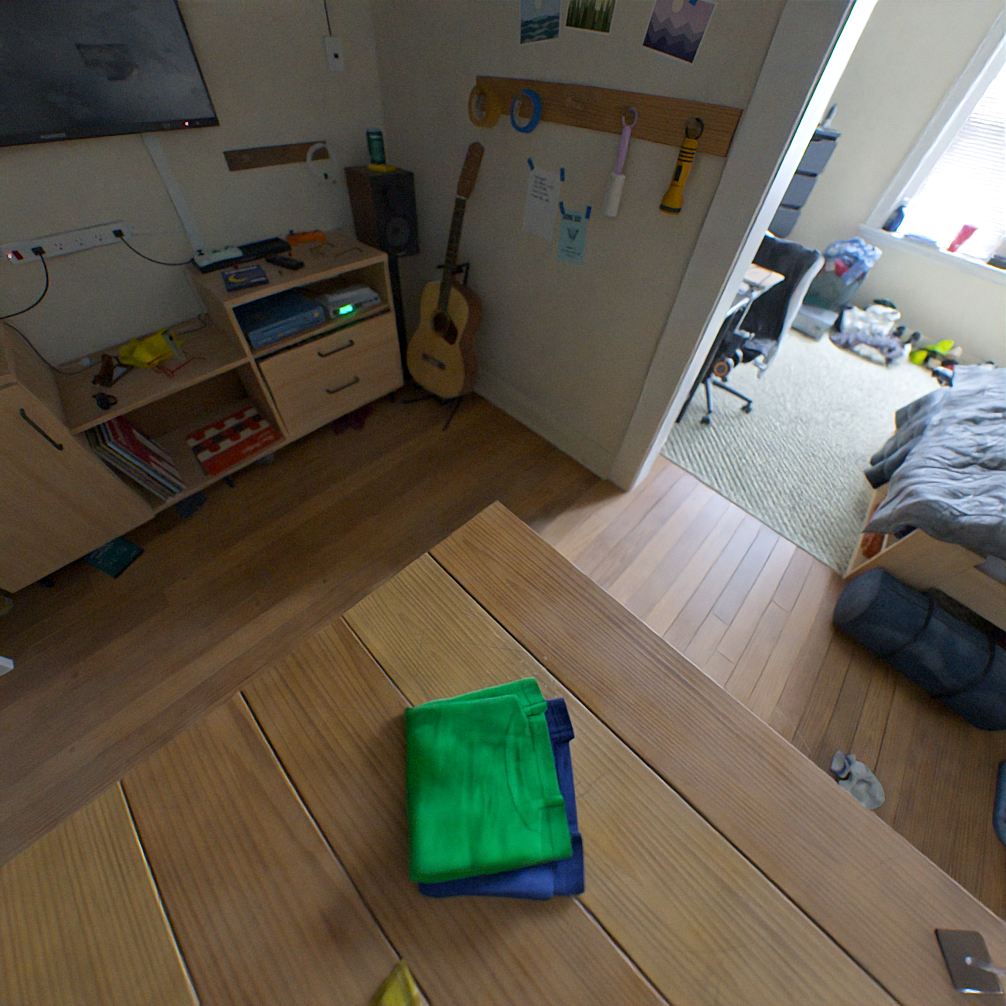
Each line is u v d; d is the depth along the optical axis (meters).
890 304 2.730
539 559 0.583
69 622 1.153
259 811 0.367
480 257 1.541
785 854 0.365
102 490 1.136
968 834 0.923
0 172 0.891
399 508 1.540
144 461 1.209
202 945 0.300
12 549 1.033
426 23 1.113
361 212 1.466
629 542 1.504
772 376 2.395
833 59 0.627
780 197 0.867
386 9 1.176
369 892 0.334
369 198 1.366
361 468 1.660
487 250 1.494
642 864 0.359
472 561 0.574
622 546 1.491
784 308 1.689
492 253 1.485
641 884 0.348
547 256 1.319
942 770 1.024
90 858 0.328
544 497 1.619
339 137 1.406
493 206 1.353
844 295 2.778
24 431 0.912
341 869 0.344
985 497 1.087
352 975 0.297
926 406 1.628
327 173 1.425
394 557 1.403
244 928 0.310
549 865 0.351
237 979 0.289
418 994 0.293
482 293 1.652
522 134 1.120
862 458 1.935
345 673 0.463
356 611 0.514
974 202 2.314
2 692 1.006
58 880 0.315
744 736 0.438
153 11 0.866
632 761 0.419
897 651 1.137
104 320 1.235
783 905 0.339
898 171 2.428
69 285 1.118
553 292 1.390
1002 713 0.996
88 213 1.056
